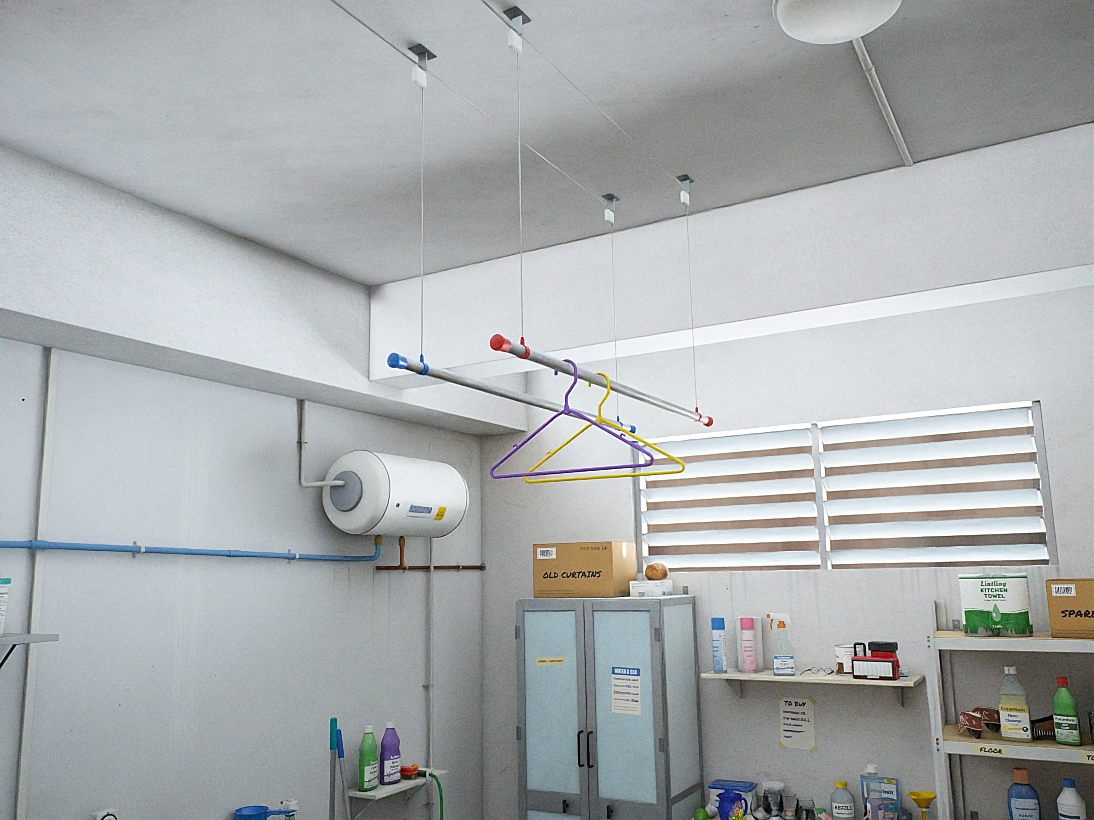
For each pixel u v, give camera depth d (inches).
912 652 144.81
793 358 161.20
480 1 75.07
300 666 142.95
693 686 159.39
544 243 130.65
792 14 74.51
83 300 104.32
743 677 147.78
